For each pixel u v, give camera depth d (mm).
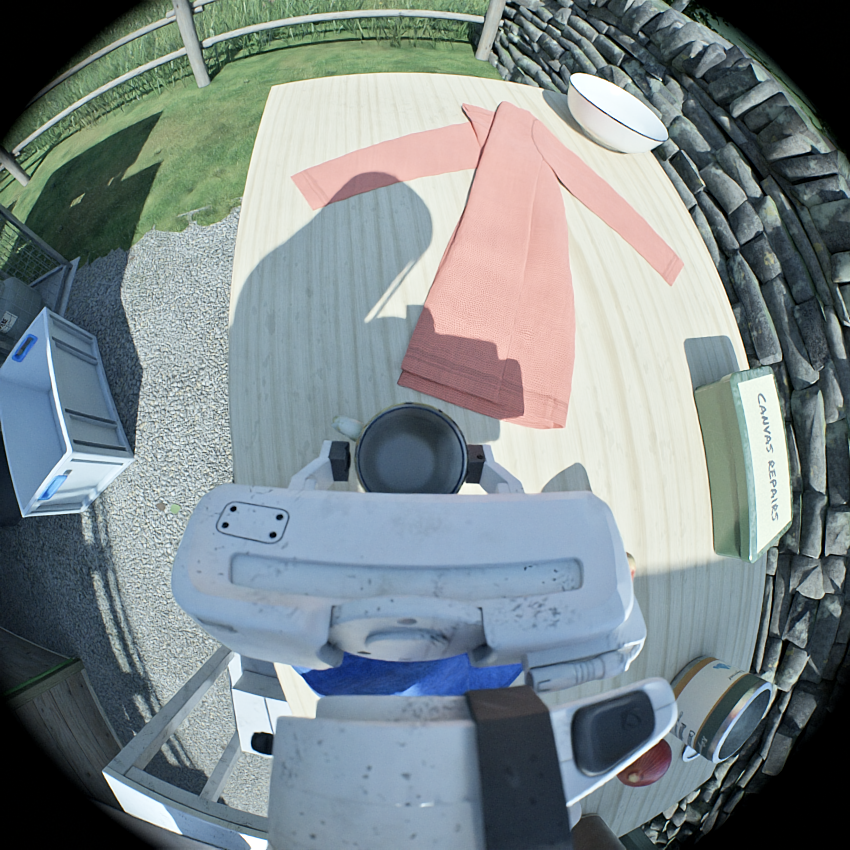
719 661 232
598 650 105
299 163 294
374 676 202
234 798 704
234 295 265
